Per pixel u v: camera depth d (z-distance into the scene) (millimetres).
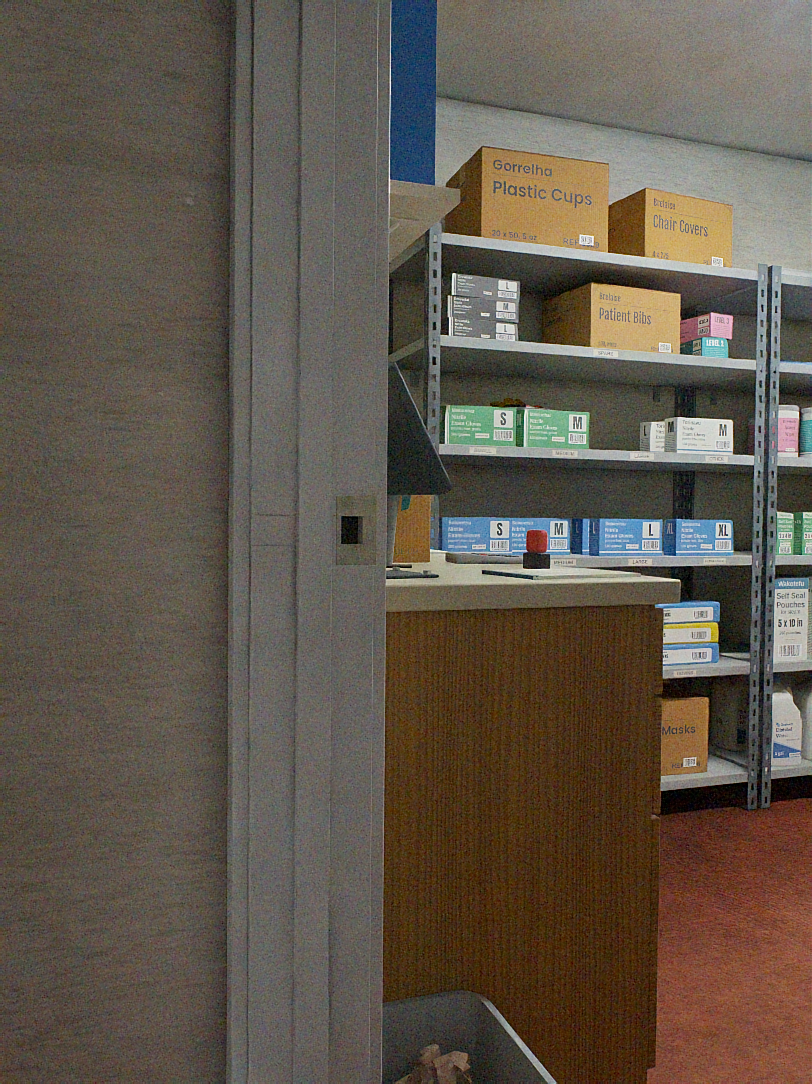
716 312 3492
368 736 893
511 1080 1169
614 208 3051
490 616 1297
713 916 2243
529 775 1325
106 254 837
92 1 826
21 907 829
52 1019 841
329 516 862
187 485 867
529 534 1631
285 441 857
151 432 855
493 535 2764
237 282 845
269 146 844
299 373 850
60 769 837
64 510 831
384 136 888
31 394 819
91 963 851
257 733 856
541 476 3261
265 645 857
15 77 807
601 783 1366
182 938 878
